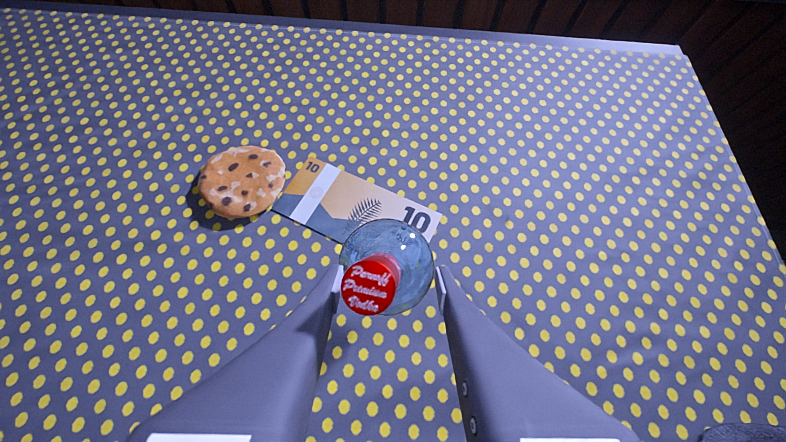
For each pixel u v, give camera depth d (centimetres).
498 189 30.6
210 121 33.1
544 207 29.9
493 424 5.7
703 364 24.4
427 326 25.1
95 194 29.2
